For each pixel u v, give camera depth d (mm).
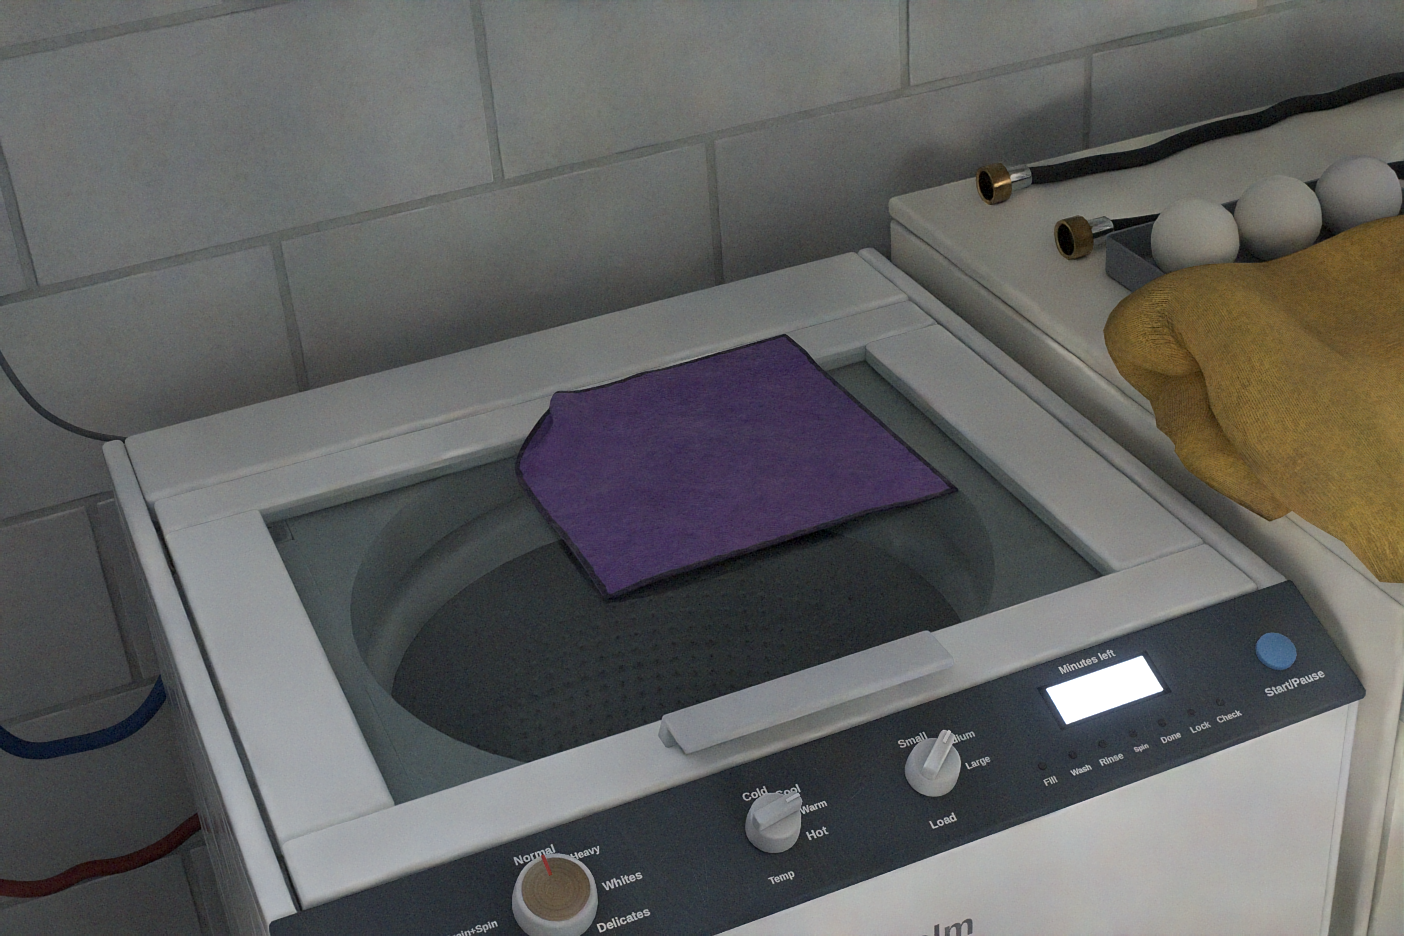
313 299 1756
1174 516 1389
